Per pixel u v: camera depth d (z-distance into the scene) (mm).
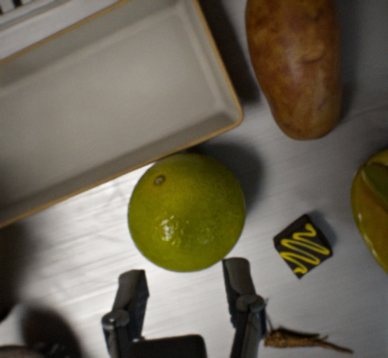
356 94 339
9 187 377
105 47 349
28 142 369
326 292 368
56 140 366
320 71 288
